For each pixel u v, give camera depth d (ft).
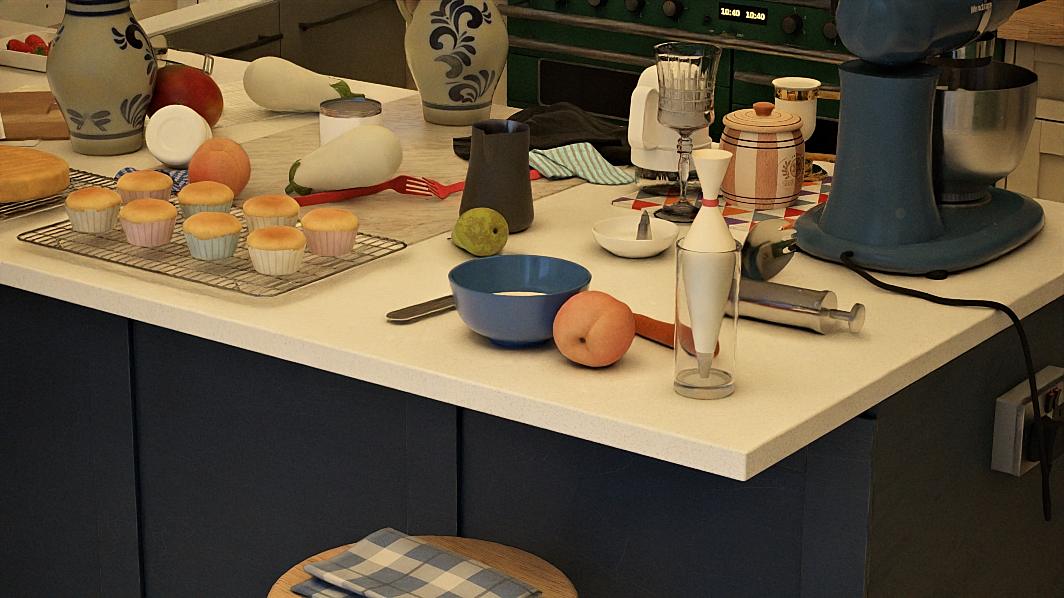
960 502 8.412
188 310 8.292
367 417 9.093
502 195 9.164
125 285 8.547
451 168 10.186
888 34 8.492
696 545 8.290
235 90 11.640
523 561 8.232
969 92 8.922
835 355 7.864
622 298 8.449
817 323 8.027
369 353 7.842
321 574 7.931
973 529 8.559
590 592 8.636
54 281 8.682
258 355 9.367
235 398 9.507
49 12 15.667
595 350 7.620
